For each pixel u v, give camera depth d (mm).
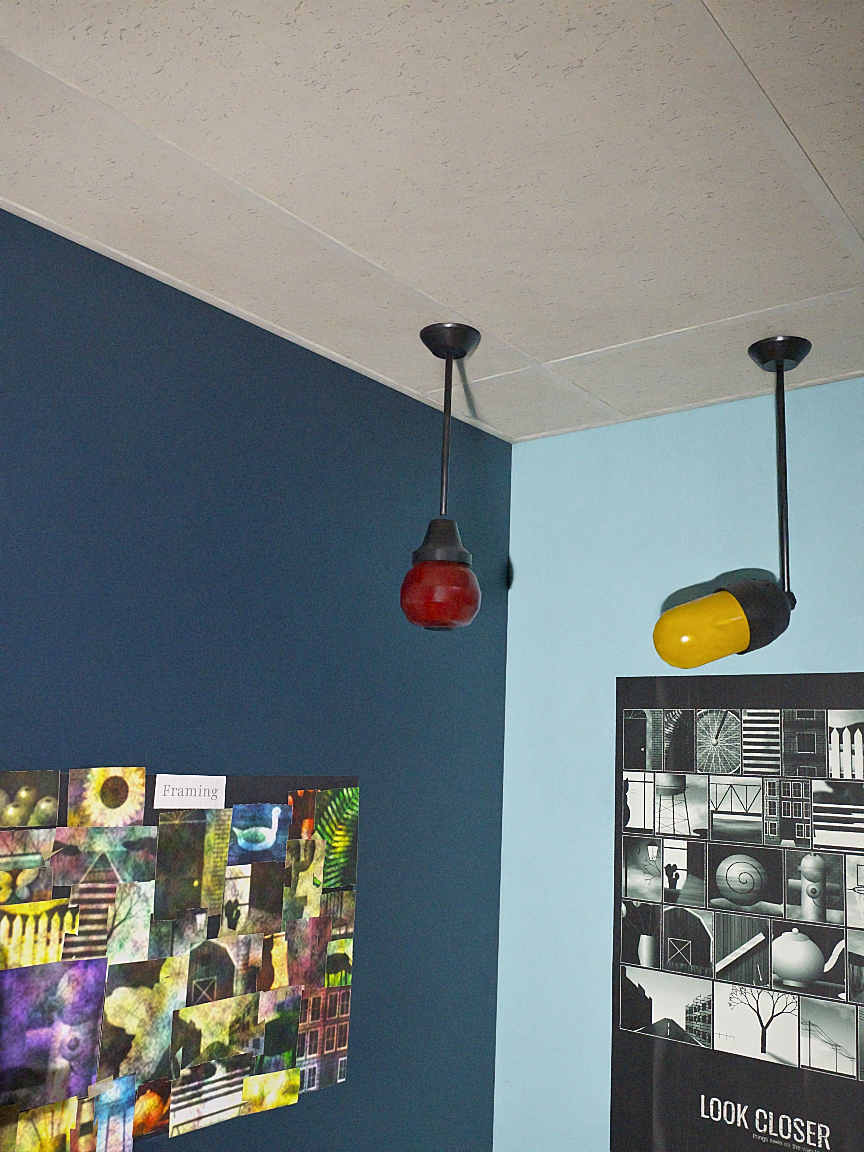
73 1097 1296
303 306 1608
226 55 1014
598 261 1421
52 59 1026
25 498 1320
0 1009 1233
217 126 1136
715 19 934
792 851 1736
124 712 1416
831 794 1710
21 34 988
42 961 1284
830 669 1747
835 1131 1614
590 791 2010
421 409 2020
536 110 1086
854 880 1662
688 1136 1768
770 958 1729
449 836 1985
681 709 1911
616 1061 1879
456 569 1570
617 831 1956
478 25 958
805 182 1192
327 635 1756
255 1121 1541
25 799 1285
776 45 965
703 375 1832
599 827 1985
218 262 1468
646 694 1964
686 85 1033
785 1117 1668
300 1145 1610
